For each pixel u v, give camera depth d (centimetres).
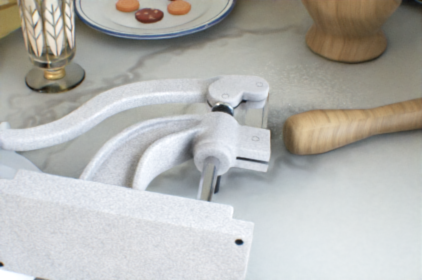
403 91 84.7
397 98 83.7
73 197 57.6
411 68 88.2
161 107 82.9
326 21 86.5
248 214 70.2
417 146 77.3
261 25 95.9
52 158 76.7
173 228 56.9
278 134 79.1
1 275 62.7
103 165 64.9
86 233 58.4
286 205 71.0
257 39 93.3
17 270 62.0
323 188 72.7
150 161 66.1
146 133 68.4
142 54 91.1
